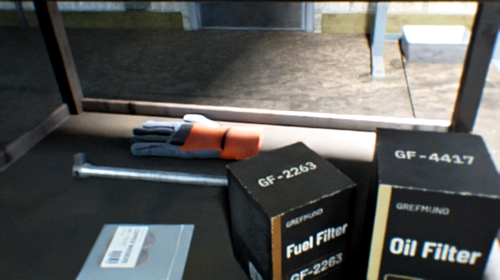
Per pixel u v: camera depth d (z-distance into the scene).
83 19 3.319
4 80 2.459
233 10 3.015
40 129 0.821
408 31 2.525
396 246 0.382
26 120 1.993
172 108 0.859
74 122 0.876
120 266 0.515
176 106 0.857
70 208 0.633
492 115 1.792
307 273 0.446
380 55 2.441
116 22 3.261
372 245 0.388
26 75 2.510
